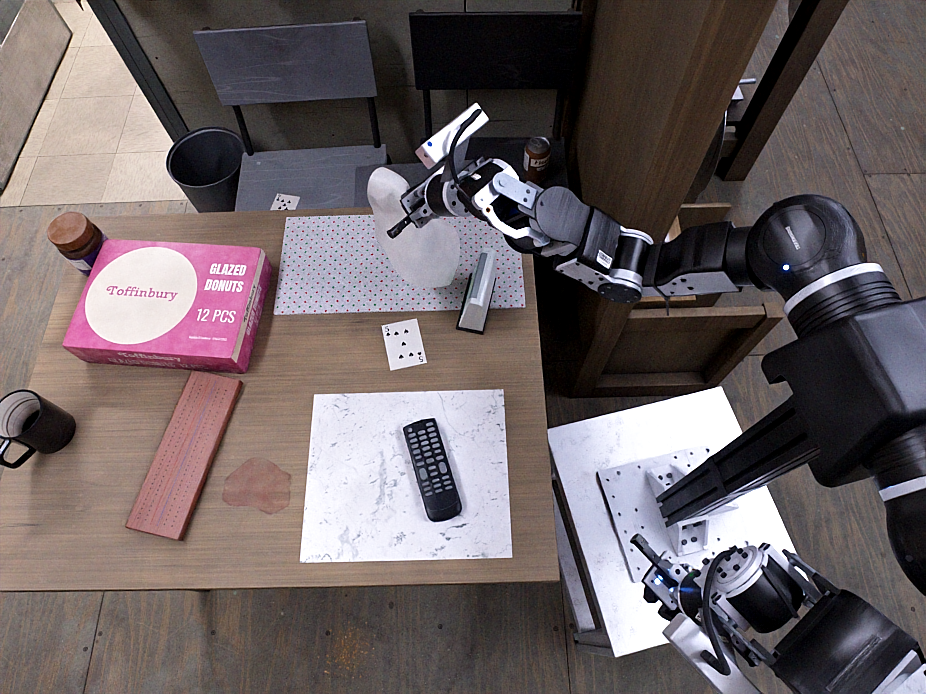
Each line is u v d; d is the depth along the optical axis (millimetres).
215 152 1832
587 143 1604
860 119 2284
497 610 1565
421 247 939
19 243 2098
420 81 1524
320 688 1493
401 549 920
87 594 1596
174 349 998
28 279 2032
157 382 1048
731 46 717
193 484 951
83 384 1048
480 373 1045
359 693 1488
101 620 1567
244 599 1586
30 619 1570
